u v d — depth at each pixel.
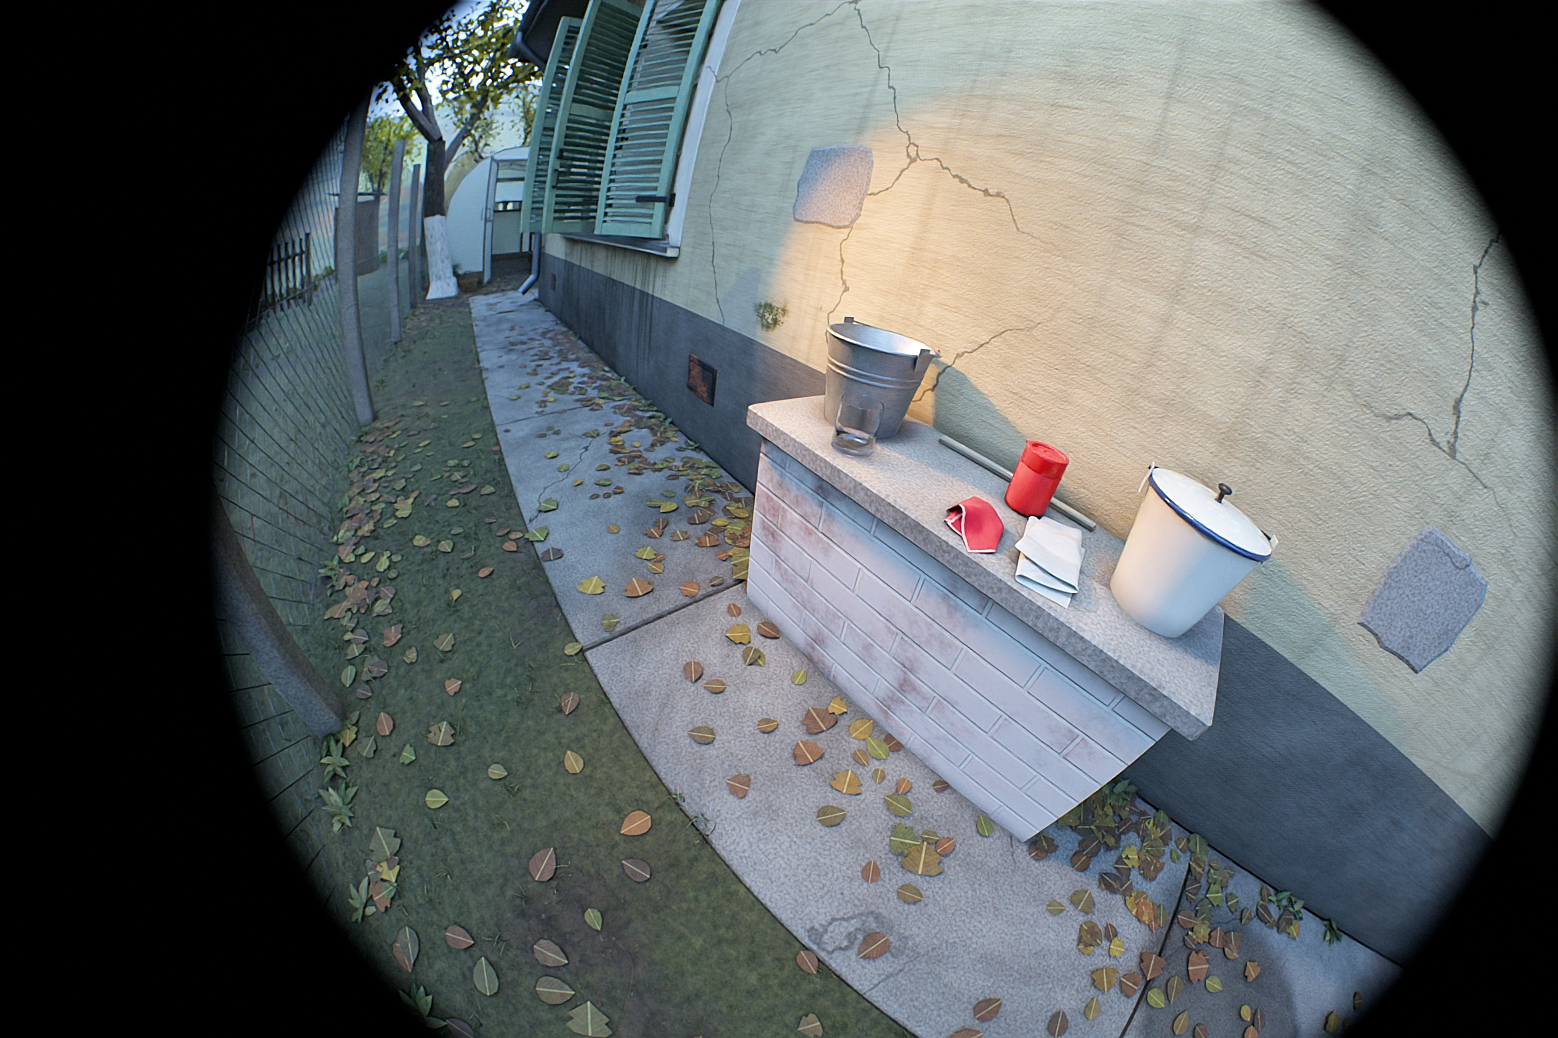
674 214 1.500
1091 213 0.668
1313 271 0.454
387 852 0.350
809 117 0.960
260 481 0.686
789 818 0.763
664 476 1.582
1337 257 0.415
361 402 1.176
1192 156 0.505
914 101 0.773
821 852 0.721
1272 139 0.396
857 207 0.977
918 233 0.908
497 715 0.698
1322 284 0.452
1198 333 0.630
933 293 0.941
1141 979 0.544
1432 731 0.423
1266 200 0.458
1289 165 0.400
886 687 0.934
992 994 0.529
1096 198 0.650
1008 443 0.947
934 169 0.822
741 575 1.274
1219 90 0.408
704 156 1.288
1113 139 0.578
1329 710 0.601
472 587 0.914
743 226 1.264
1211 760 0.806
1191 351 0.650
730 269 1.367
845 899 0.653
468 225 3.672
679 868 0.616
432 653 0.721
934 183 0.836
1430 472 0.400
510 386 1.877
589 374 2.194
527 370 2.084
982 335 0.903
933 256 0.907
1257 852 0.742
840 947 0.574
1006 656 0.706
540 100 1.276
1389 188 0.289
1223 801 0.797
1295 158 0.386
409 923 0.282
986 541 0.682
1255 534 0.521
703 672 0.984
